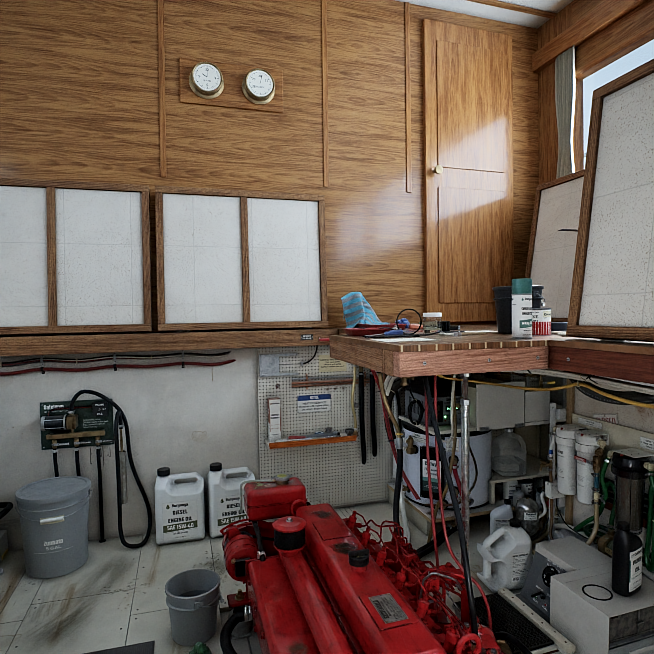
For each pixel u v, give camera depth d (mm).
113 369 2499
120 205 2402
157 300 2433
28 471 2397
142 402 2545
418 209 2979
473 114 3025
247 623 1769
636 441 1891
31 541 2113
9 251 2255
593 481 2002
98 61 2432
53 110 2380
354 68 2831
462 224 3024
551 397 3169
